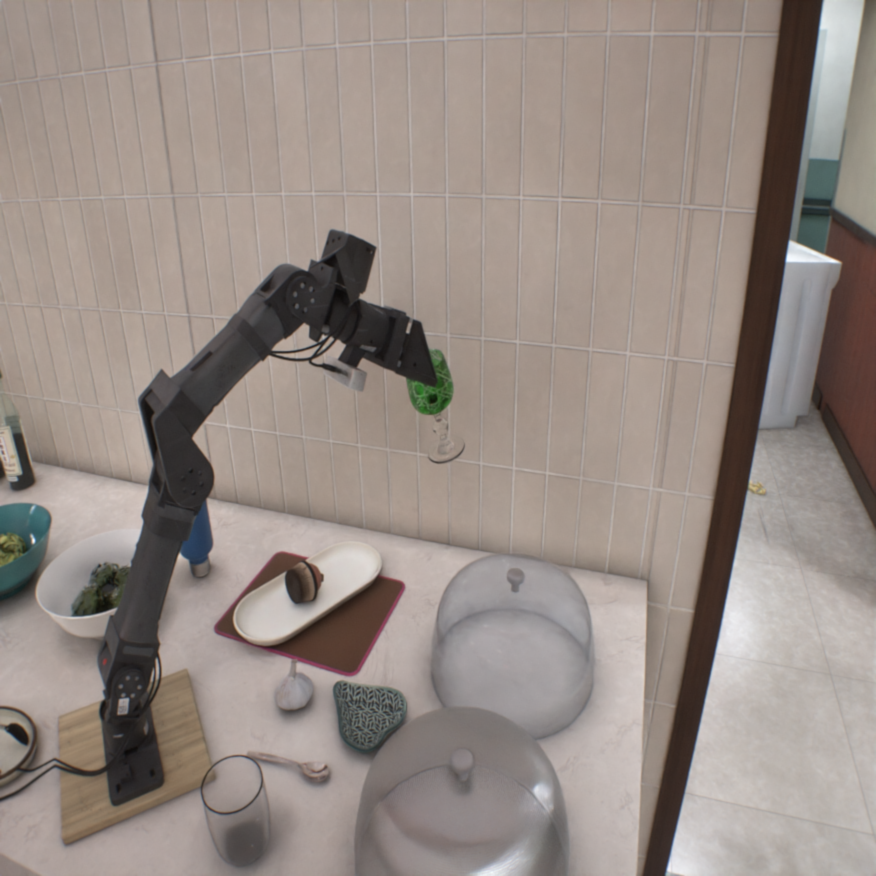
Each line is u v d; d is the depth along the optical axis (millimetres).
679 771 1370
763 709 2141
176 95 1193
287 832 829
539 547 1291
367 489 1376
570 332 1118
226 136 1191
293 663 982
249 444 1438
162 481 846
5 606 1211
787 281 3550
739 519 1127
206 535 1250
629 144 979
